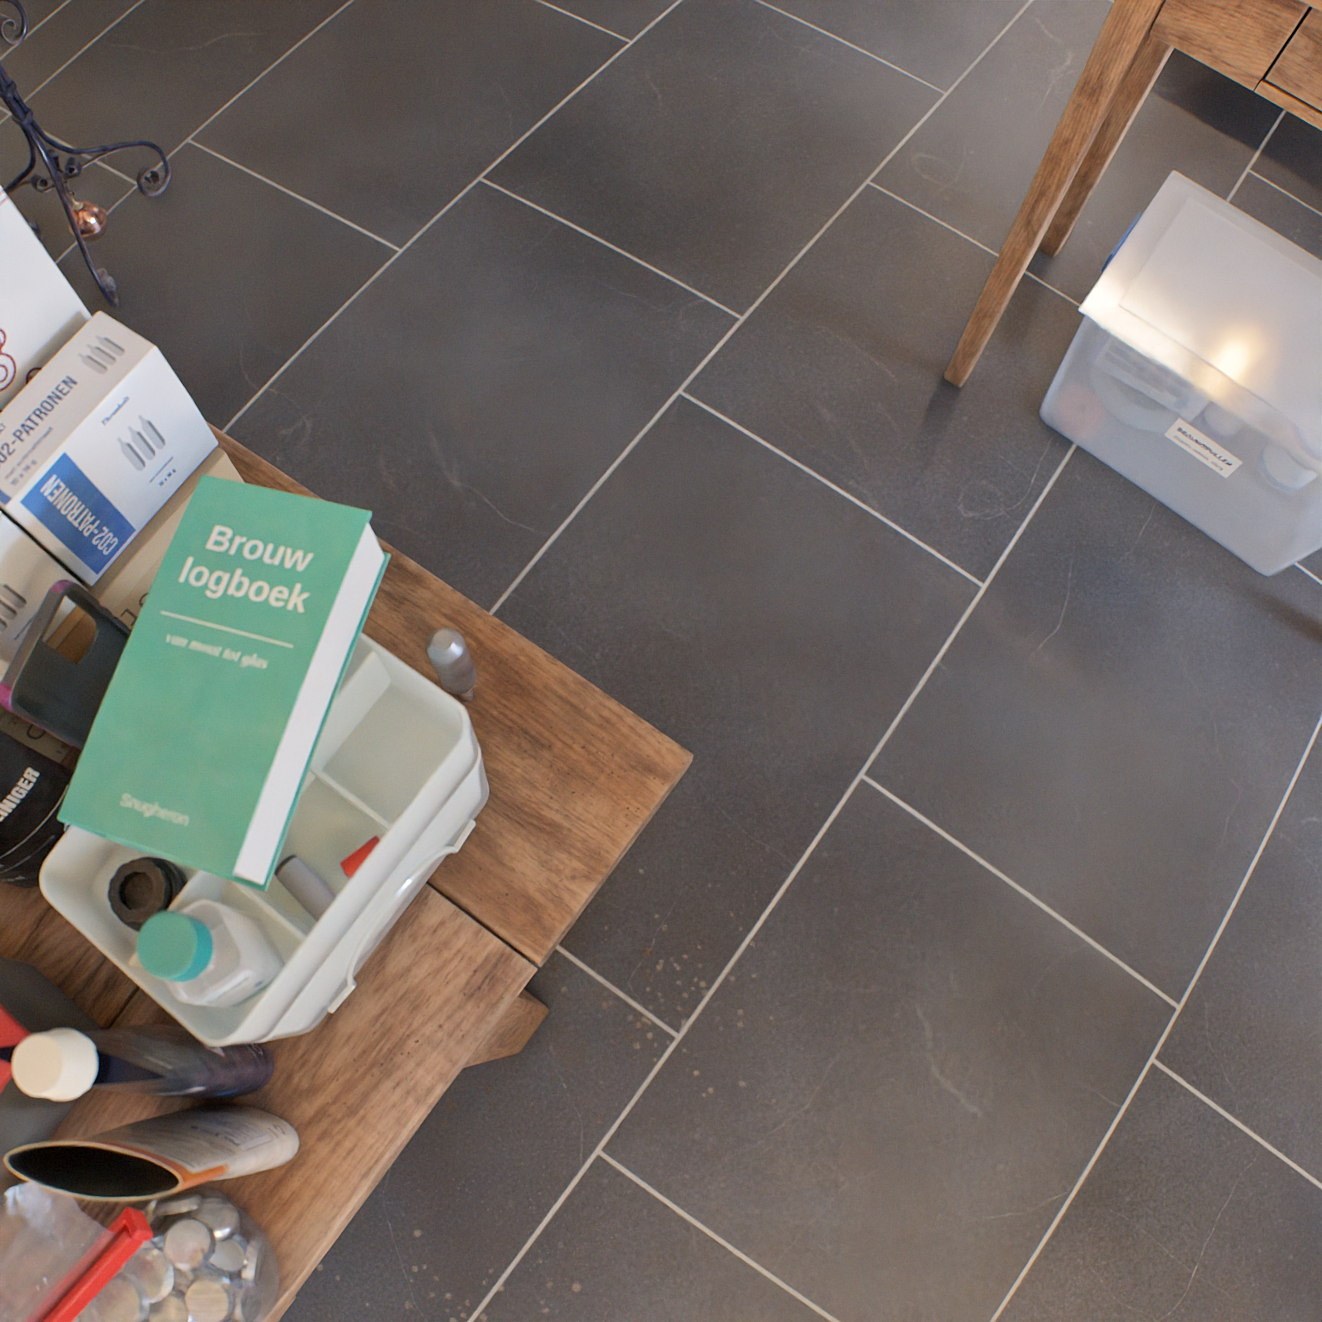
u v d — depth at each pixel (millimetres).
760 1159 1280
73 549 512
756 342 1562
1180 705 1417
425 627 623
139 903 482
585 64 1724
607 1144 1286
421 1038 567
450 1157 1283
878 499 1494
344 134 1688
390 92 1713
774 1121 1291
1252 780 1389
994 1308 1229
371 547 466
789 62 1724
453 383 1548
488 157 1666
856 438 1519
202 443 552
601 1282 1246
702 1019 1322
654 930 1349
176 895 484
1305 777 1390
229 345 1576
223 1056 490
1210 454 1331
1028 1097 1292
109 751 422
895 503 1493
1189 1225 1247
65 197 1448
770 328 1569
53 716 508
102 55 1762
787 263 1602
